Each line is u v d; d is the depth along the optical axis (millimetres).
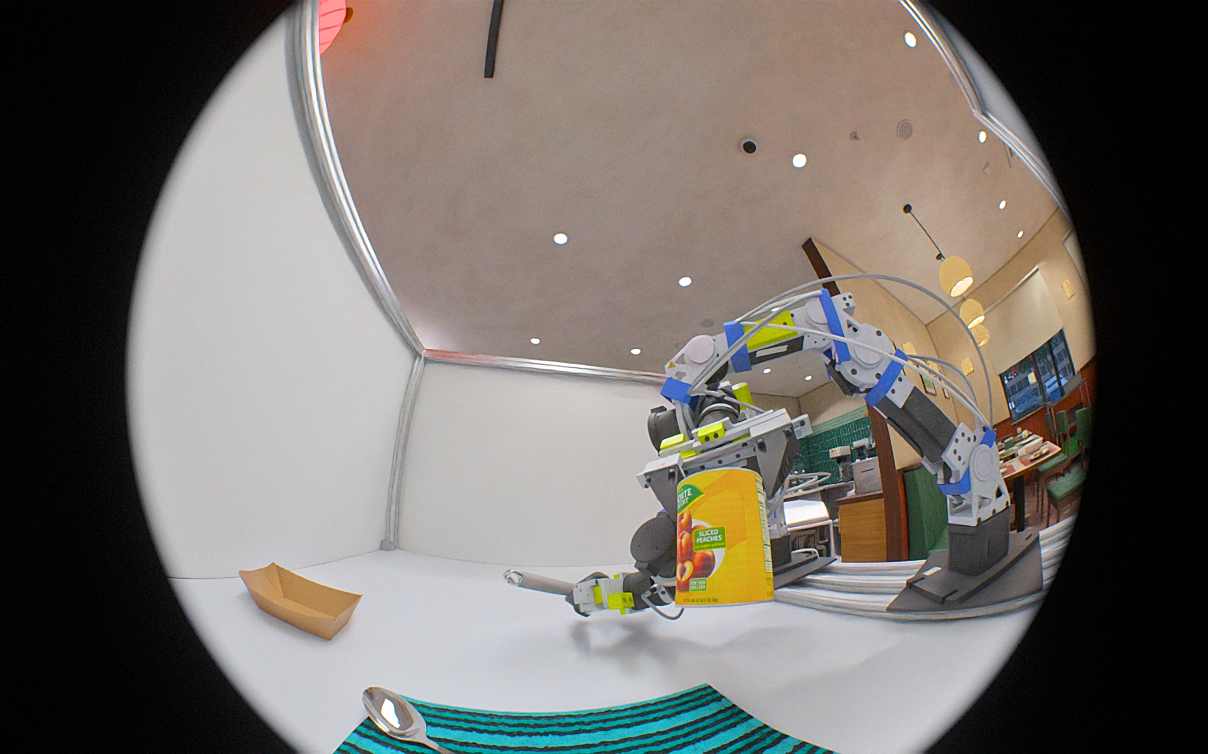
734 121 1172
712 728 103
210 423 104
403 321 674
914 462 1185
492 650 238
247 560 114
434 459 763
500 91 767
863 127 913
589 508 837
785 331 339
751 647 229
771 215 1776
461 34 476
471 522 723
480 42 535
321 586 187
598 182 1249
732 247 2122
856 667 111
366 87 520
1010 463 509
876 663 99
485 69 646
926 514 900
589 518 824
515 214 1399
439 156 995
